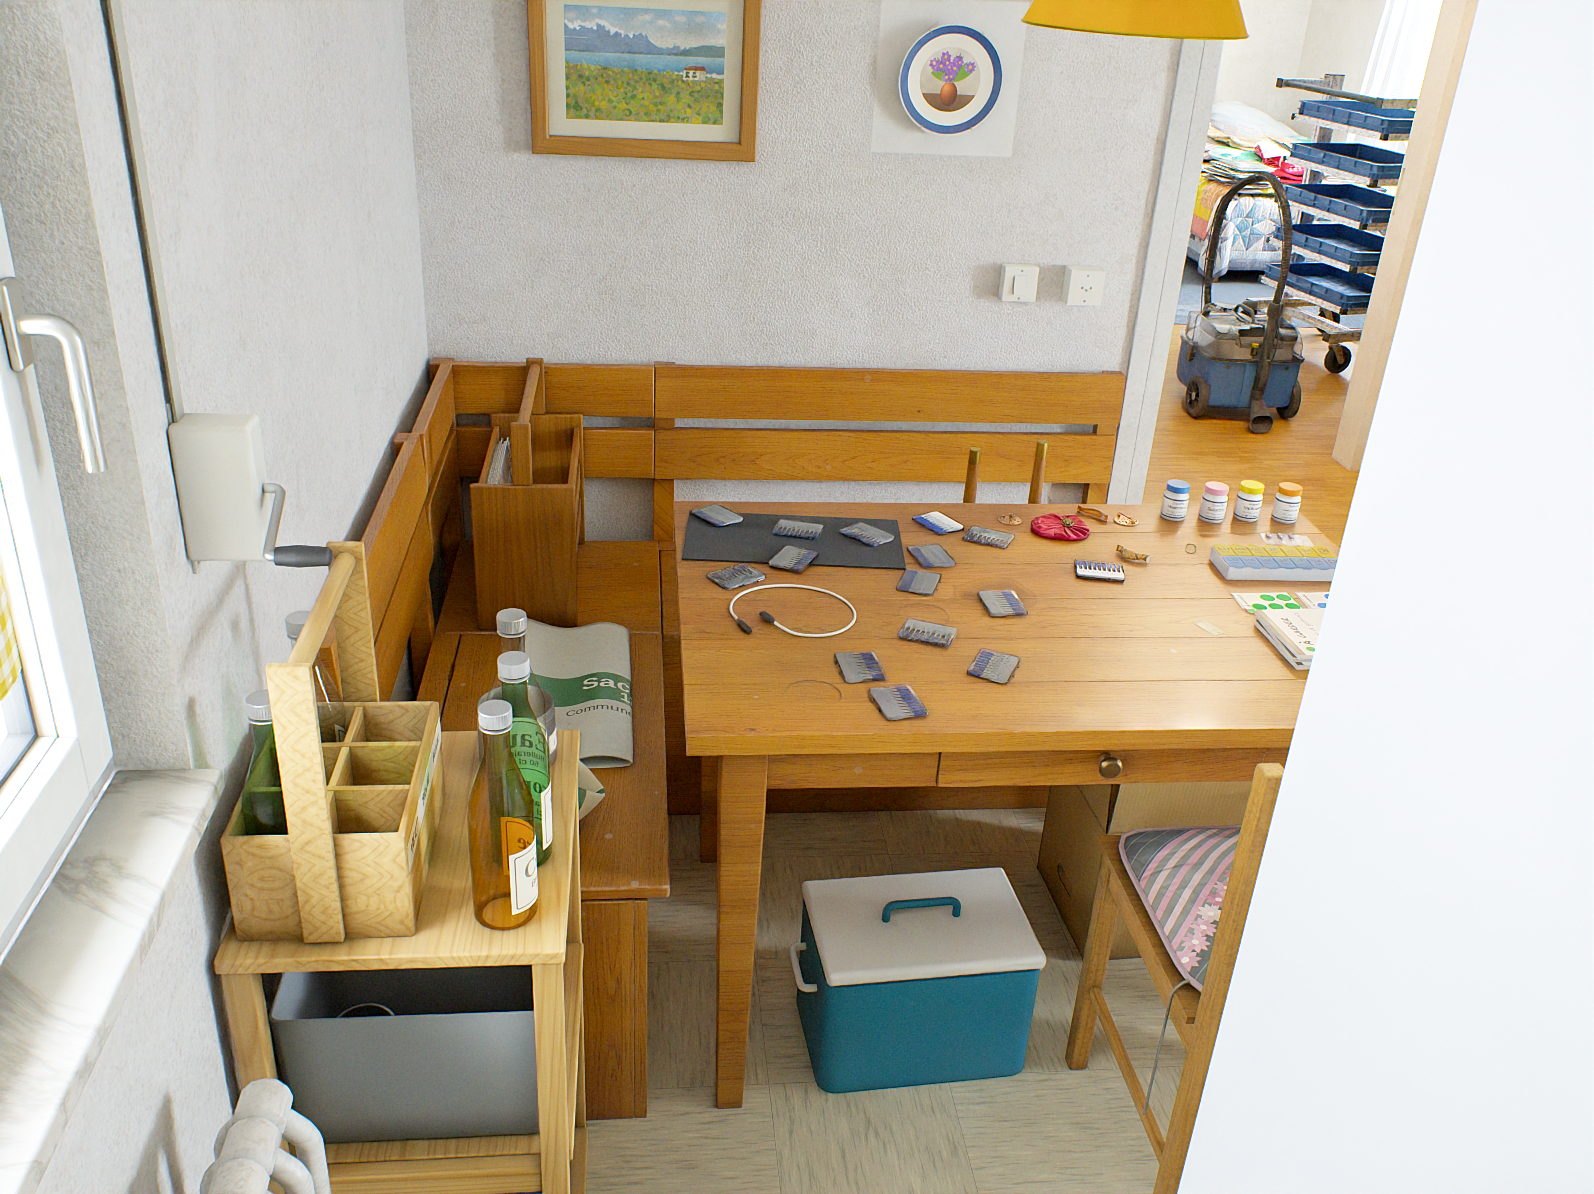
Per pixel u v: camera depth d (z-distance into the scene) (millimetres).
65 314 1134
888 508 2527
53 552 1141
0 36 1037
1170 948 1876
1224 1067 935
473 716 2349
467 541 2982
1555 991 594
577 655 2518
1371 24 8351
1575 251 583
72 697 1180
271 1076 1468
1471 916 655
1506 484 630
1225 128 8901
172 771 1331
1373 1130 743
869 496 3103
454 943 1417
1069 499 3160
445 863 1534
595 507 3043
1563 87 591
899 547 2364
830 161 2760
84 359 1075
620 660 2506
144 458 1213
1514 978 622
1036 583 2272
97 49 1107
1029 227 2864
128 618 1262
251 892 1376
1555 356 596
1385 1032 731
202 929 1374
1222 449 5159
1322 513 4632
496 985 1747
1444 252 679
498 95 2638
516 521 2531
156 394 1243
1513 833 623
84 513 1212
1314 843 810
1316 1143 806
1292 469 5004
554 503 2523
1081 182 2833
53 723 1185
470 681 2453
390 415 2418
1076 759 1945
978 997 2189
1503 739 631
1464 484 662
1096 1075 2301
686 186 2752
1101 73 2739
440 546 3029
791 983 2460
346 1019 1490
